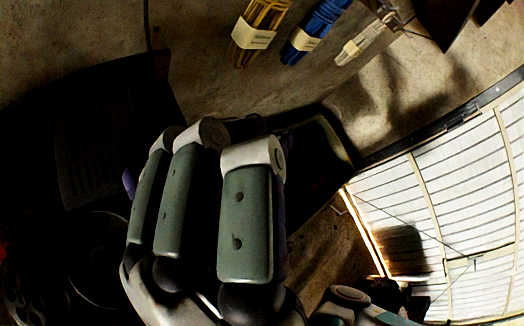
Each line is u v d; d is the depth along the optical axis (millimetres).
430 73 787
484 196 710
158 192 57
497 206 620
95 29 159
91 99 187
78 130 170
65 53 147
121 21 181
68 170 148
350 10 439
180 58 339
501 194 581
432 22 426
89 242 137
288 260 1168
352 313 223
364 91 1172
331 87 1207
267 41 312
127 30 203
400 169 1217
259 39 296
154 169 61
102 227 151
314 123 1367
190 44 319
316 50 612
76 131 166
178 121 328
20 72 93
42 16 72
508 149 494
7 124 104
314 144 1216
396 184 1276
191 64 376
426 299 870
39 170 162
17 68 83
